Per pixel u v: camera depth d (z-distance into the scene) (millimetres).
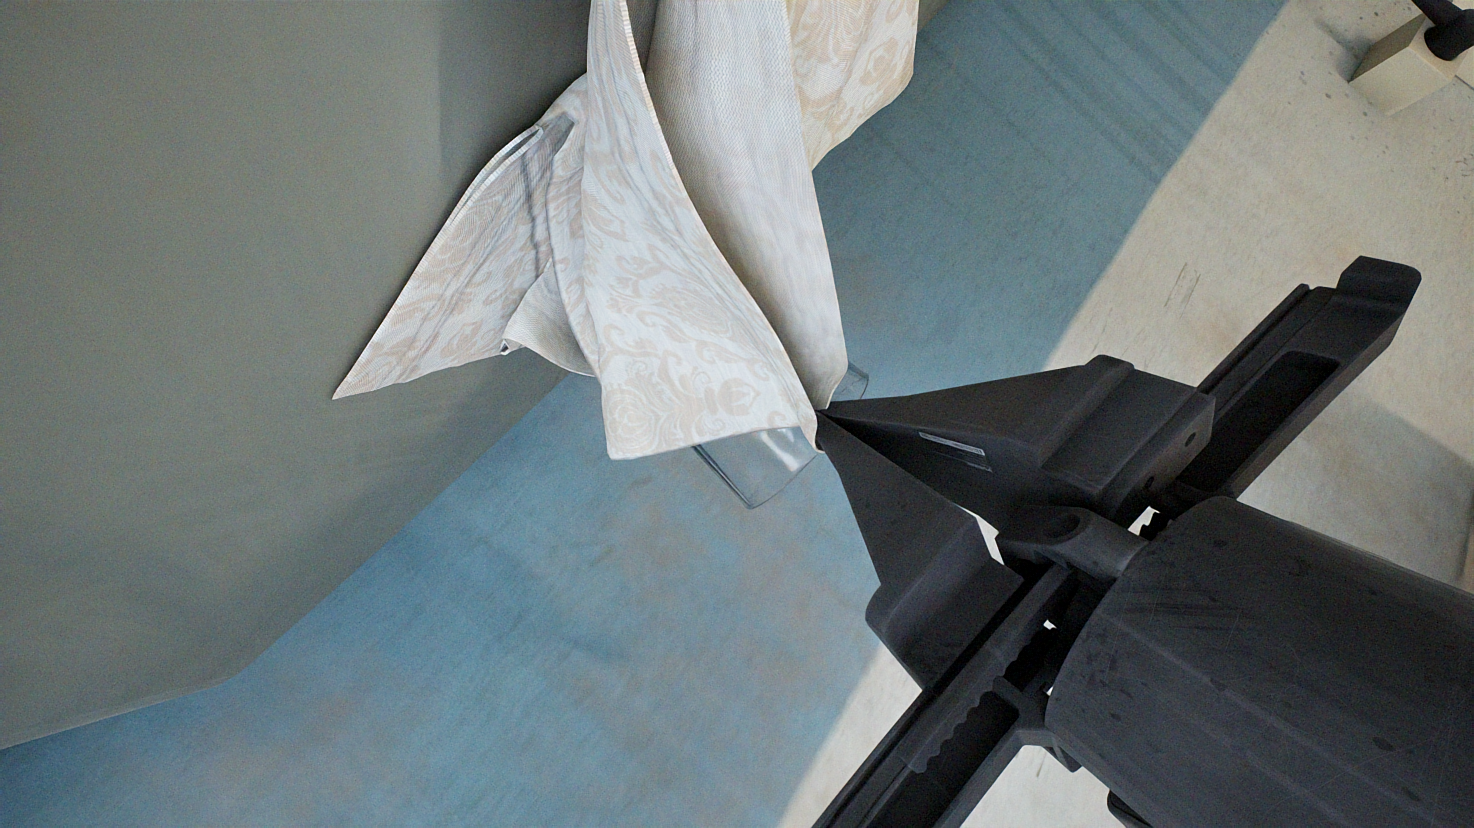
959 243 501
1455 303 663
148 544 123
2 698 129
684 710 341
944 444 144
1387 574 97
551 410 362
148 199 73
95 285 76
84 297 76
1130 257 557
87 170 67
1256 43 692
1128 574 103
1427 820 80
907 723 127
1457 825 79
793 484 398
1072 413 122
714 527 374
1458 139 740
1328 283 622
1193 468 136
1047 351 499
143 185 71
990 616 123
